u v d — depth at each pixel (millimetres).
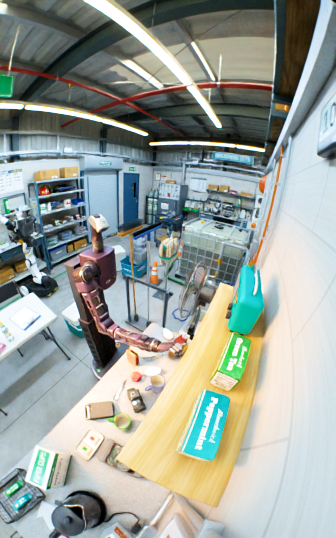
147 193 6526
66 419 581
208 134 4531
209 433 219
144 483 380
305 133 404
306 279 315
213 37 731
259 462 146
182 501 191
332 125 157
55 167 3002
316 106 257
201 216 5547
